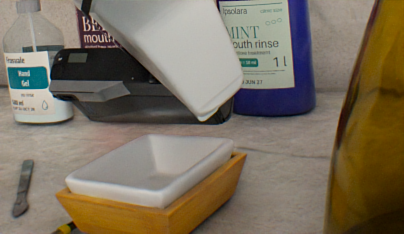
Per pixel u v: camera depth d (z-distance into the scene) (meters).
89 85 0.460
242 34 0.707
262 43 0.694
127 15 0.346
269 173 0.523
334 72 0.780
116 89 0.458
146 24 0.335
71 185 0.426
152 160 0.503
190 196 0.403
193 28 0.336
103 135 0.707
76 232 0.443
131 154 0.489
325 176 0.496
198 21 0.337
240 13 0.705
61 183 0.555
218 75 0.349
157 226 0.387
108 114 0.508
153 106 0.477
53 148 0.672
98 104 0.494
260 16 0.692
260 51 0.696
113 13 0.354
